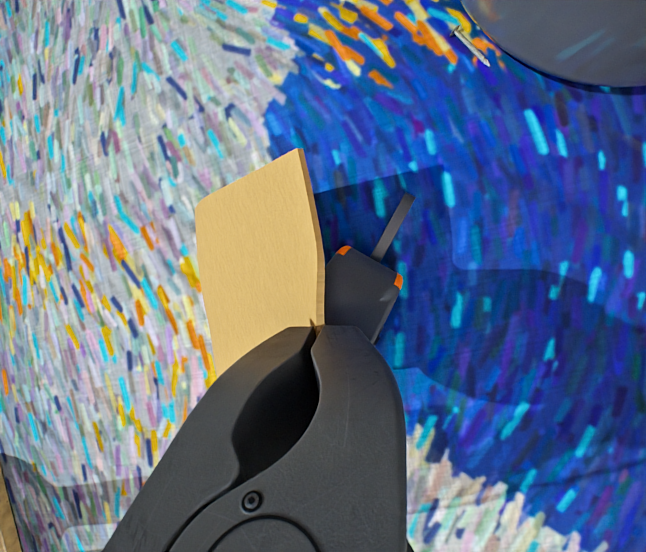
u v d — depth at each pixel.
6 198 0.334
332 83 0.256
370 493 0.066
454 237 0.237
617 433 0.213
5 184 0.334
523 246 0.227
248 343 0.199
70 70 0.315
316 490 0.069
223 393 0.101
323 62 0.258
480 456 0.233
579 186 0.218
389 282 0.185
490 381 0.232
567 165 0.220
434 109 0.240
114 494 0.304
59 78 0.318
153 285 0.292
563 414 0.221
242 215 0.179
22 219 0.328
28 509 0.330
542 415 0.224
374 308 0.173
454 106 0.237
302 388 0.128
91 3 0.310
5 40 0.337
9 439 0.335
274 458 0.115
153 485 0.075
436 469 0.240
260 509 0.067
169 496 0.072
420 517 0.242
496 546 0.230
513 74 0.227
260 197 0.166
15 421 0.333
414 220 0.243
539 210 0.224
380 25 0.248
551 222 0.223
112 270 0.302
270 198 0.162
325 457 0.076
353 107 0.253
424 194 0.242
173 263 0.287
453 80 0.237
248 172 0.272
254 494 0.069
